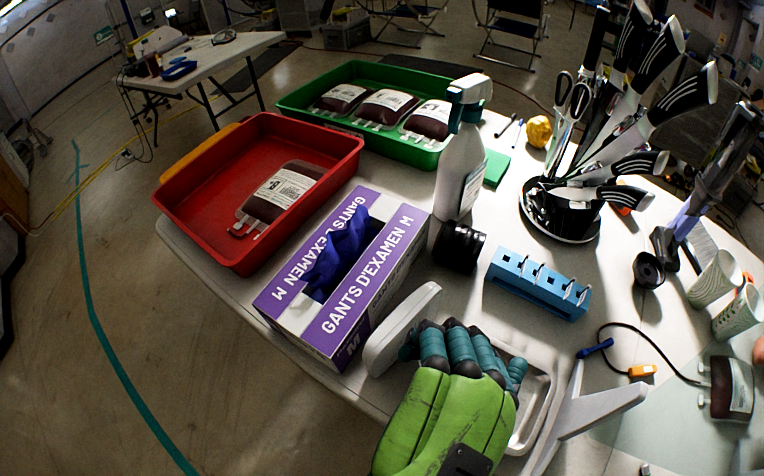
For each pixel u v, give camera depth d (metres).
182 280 1.359
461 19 4.156
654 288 0.364
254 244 0.425
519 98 2.273
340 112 0.741
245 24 5.221
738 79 5.422
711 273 0.309
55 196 2.053
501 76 2.566
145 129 2.505
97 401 0.957
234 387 1.044
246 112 2.362
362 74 0.866
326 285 0.373
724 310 0.299
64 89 6.524
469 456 0.121
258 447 0.905
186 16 5.267
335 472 0.853
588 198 0.375
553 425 0.300
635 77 0.263
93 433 0.858
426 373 0.143
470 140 0.397
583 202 0.382
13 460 0.606
